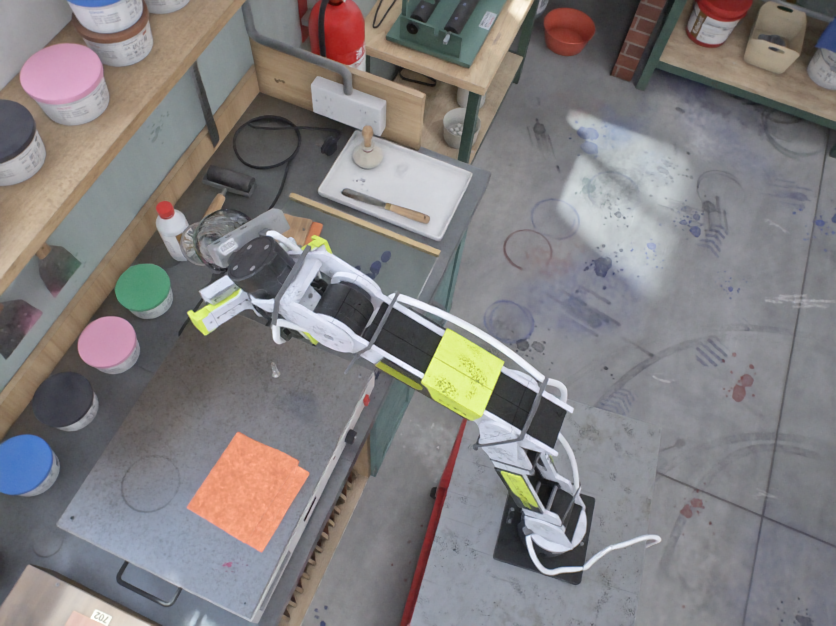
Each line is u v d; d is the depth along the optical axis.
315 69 1.508
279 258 0.685
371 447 1.723
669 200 2.654
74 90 0.885
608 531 1.114
